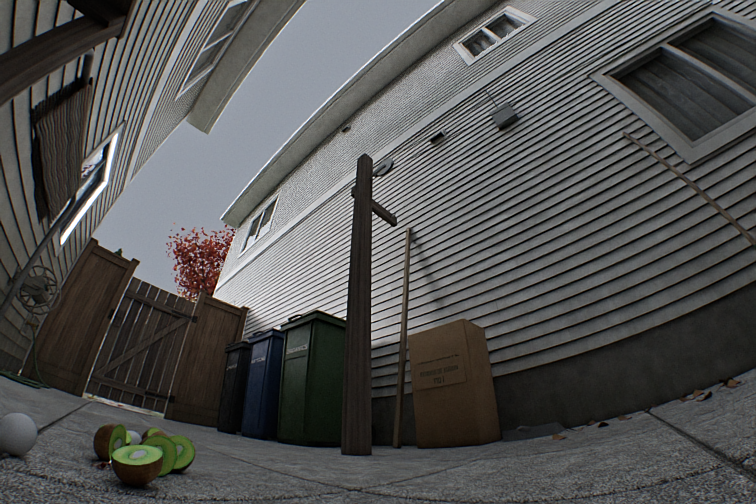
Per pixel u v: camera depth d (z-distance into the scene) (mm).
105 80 1302
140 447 217
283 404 1637
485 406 1199
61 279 2224
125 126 2052
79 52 398
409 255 2321
